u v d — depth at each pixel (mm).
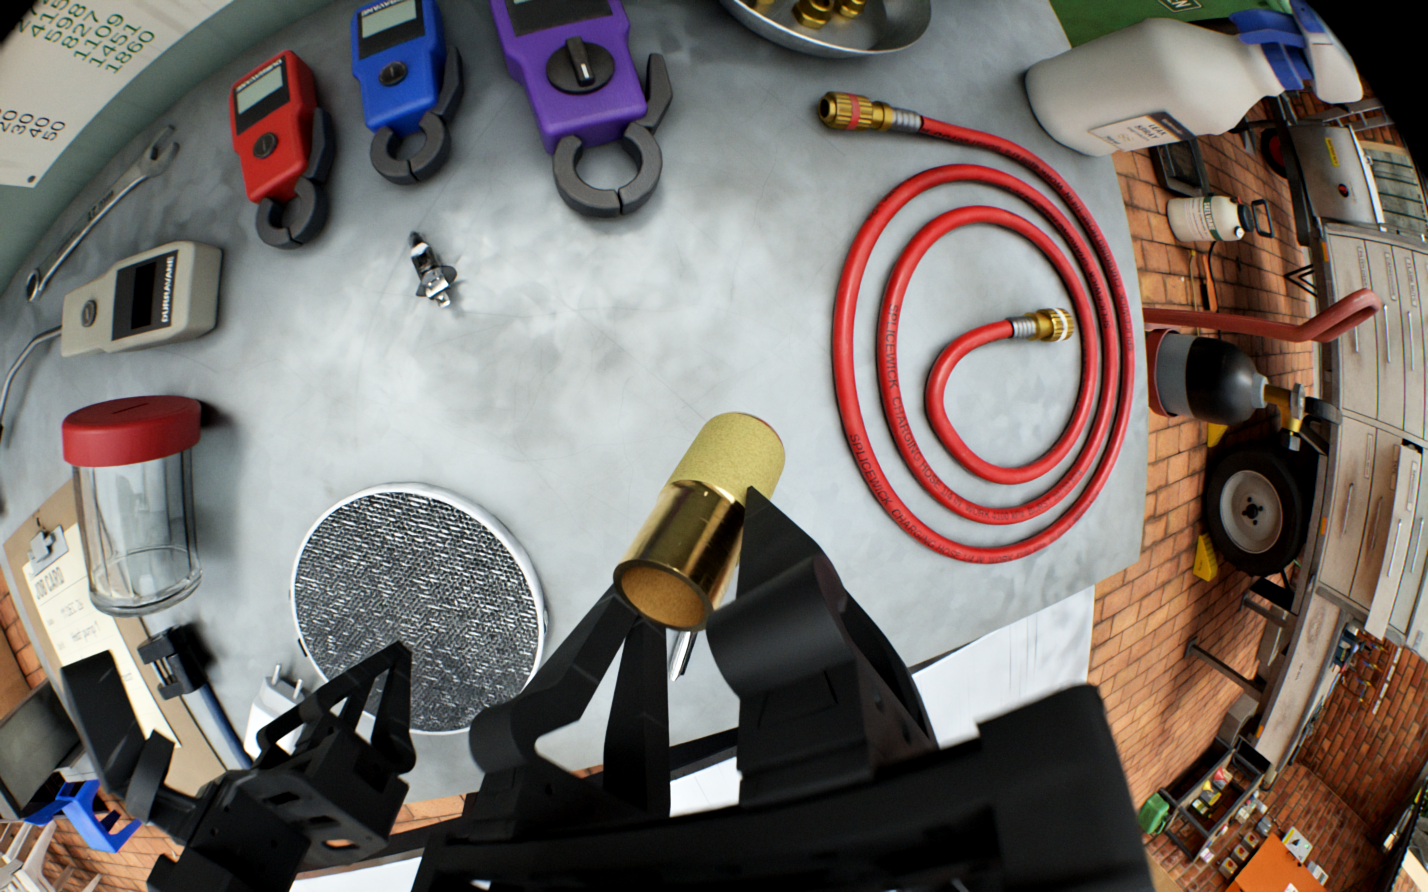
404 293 229
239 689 292
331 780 136
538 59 166
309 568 257
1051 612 422
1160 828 2227
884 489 294
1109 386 293
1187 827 2177
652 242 239
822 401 282
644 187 206
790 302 260
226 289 203
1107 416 299
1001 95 213
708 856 62
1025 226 243
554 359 255
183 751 300
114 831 1328
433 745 328
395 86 160
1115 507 344
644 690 139
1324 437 796
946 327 274
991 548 328
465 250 227
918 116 206
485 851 96
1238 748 2235
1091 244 260
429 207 214
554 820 103
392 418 252
